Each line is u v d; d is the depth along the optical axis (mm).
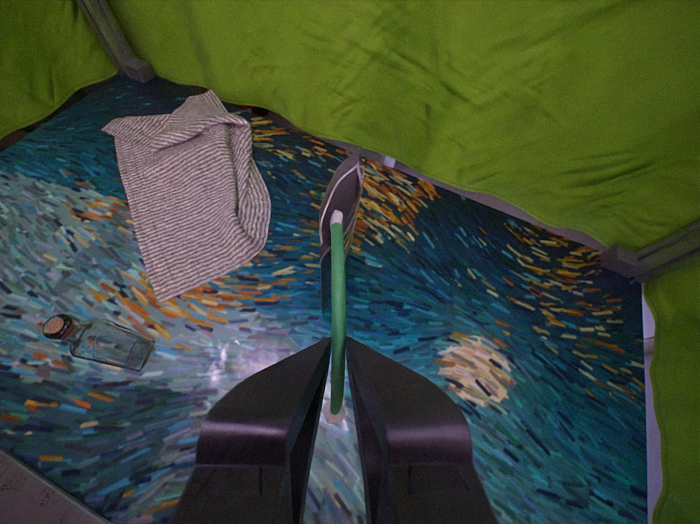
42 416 370
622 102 392
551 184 531
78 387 389
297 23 477
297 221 545
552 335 482
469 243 555
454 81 456
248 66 607
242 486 58
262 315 457
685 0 300
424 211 582
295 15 468
